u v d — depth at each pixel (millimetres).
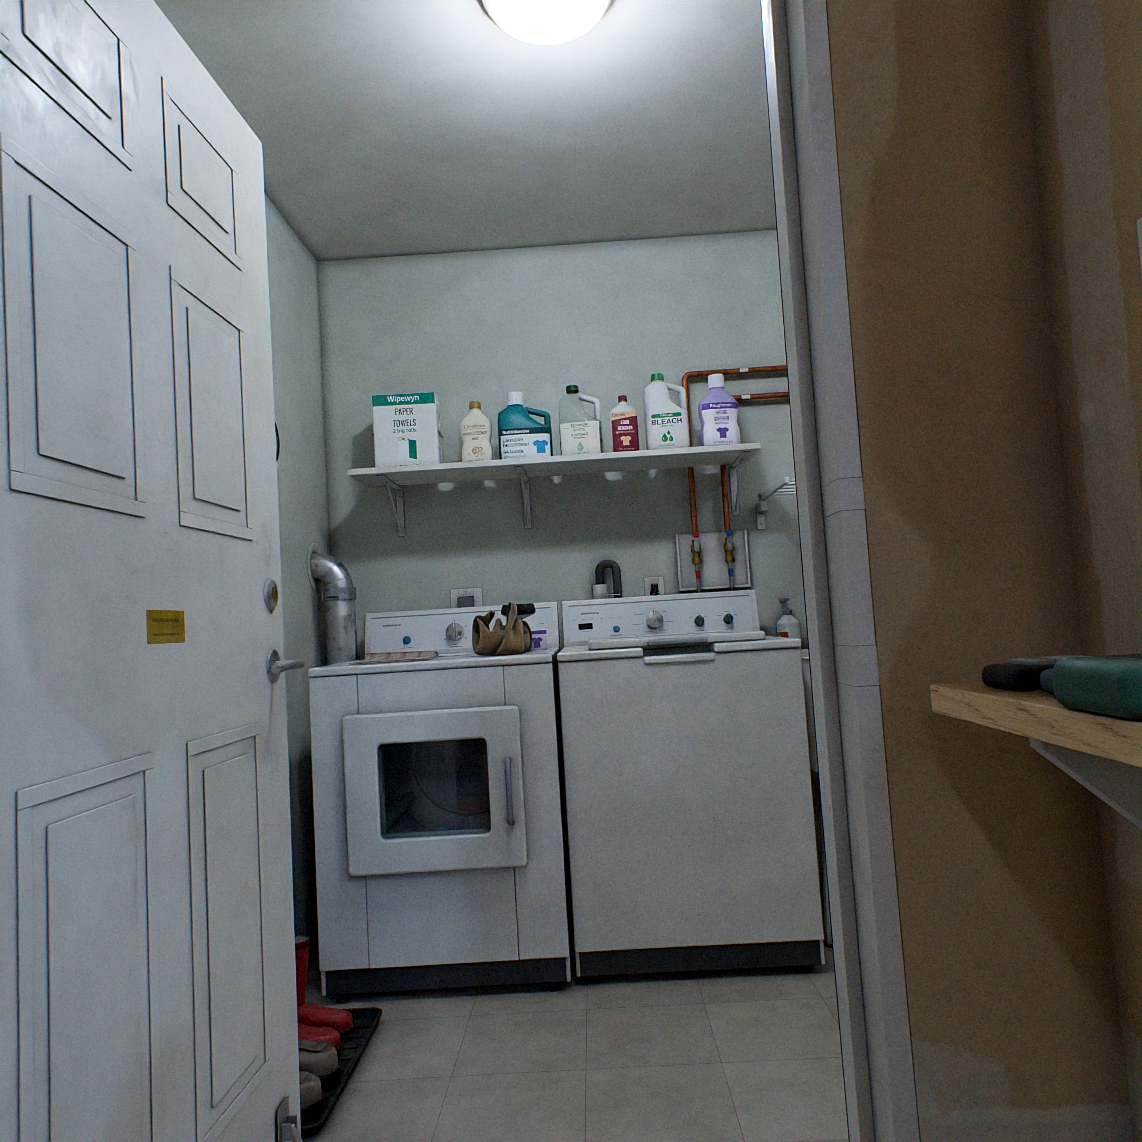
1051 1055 690
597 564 3236
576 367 3323
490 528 3293
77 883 1086
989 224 731
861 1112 742
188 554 1418
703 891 2439
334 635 3031
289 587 2827
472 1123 1814
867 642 713
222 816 1471
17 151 1066
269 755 1683
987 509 717
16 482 1022
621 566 3273
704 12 2119
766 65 831
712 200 3069
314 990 2542
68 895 1068
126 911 1184
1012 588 712
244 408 1664
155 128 1409
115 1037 1145
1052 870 698
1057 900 697
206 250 1557
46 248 1106
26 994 989
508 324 3339
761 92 2455
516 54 2228
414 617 3111
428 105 2419
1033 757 704
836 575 743
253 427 1707
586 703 2477
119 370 1249
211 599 1487
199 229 1529
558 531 3286
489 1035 2193
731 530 3194
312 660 3011
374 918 2426
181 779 1352
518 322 3338
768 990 2354
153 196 1386
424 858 2401
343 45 2158
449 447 3315
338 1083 2001
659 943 2433
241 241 1711
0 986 954
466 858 2398
